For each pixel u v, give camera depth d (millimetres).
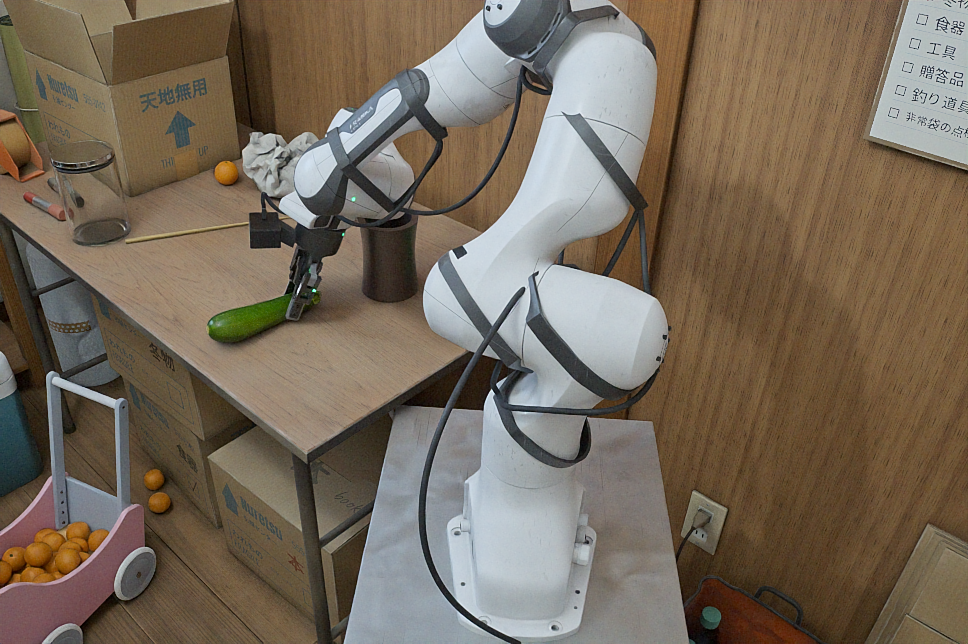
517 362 808
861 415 1255
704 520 1531
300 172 1092
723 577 1603
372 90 1717
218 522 1915
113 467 2075
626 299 772
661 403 1528
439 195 1710
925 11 955
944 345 1122
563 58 832
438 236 1589
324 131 1889
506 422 856
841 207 1144
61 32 1546
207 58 1689
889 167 1076
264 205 1242
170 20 1540
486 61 971
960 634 1222
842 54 1058
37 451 2018
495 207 1613
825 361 1260
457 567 963
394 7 1575
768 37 1115
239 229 1583
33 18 1598
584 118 791
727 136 1218
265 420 1131
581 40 823
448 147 1633
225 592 1776
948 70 965
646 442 1170
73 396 2298
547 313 776
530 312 778
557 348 774
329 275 1454
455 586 941
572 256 1529
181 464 1925
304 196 1094
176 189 1720
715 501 1536
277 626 1712
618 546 1010
